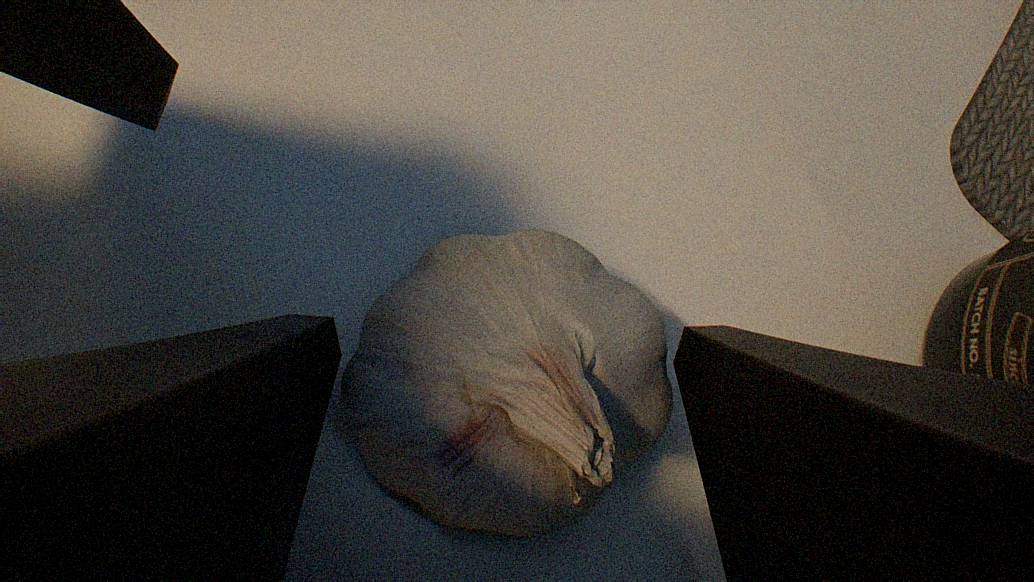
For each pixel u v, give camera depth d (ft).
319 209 0.389
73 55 0.180
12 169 0.358
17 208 0.344
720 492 0.208
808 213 0.436
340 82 0.445
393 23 0.480
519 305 0.257
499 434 0.218
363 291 0.363
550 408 0.211
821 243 0.424
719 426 0.222
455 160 0.425
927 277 0.415
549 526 0.226
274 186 0.392
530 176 0.426
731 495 0.197
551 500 0.218
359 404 0.244
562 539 0.291
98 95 0.207
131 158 0.383
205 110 0.414
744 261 0.410
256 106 0.423
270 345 0.190
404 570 0.268
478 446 0.219
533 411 0.210
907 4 0.574
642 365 0.262
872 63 0.525
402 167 0.416
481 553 0.281
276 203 0.386
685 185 0.438
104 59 0.187
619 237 0.409
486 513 0.219
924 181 0.464
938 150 0.482
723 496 0.204
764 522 0.167
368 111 0.435
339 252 0.375
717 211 0.429
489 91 0.459
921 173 0.468
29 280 0.320
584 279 0.281
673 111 0.471
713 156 0.454
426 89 0.452
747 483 0.186
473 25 0.490
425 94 0.450
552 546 0.288
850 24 0.547
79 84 0.201
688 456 0.328
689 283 0.396
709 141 0.461
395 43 0.470
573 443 0.200
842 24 0.546
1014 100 0.511
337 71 0.449
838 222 0.435
